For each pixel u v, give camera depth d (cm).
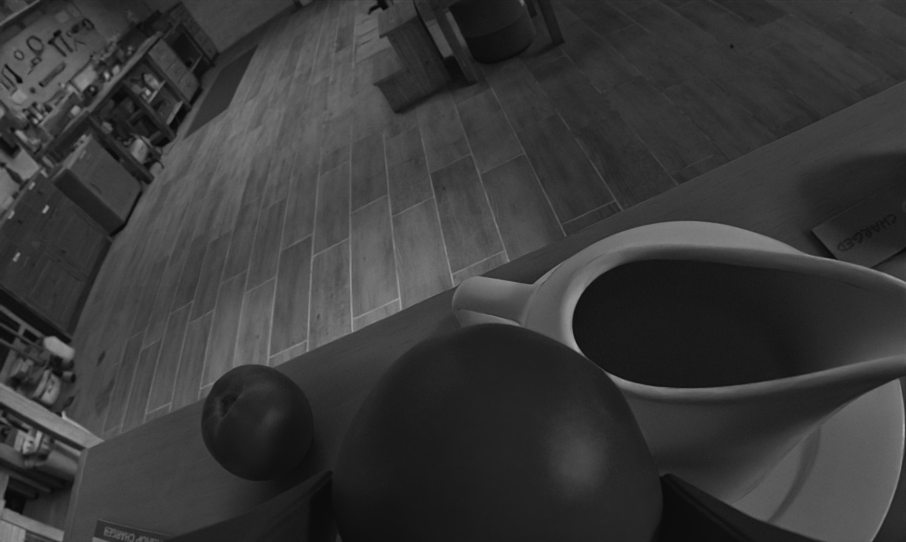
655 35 206.2
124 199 361.9
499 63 244.9
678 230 14.4
